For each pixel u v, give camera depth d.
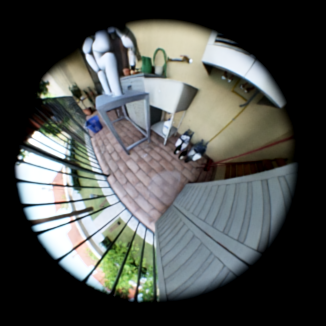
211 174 0.857
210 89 0.310
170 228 0.301
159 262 0.106
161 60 0.275
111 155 0.856
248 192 0.098
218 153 0.729
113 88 0.260
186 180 0.792
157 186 0.734
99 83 0.696
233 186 0.175
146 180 0.754
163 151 0.961
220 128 0.512
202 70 0.212
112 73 0.165
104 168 0.756
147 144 0.994
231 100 0.248
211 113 0.482
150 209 0.608
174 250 0.140
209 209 0.214
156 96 0.418
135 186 0.709
